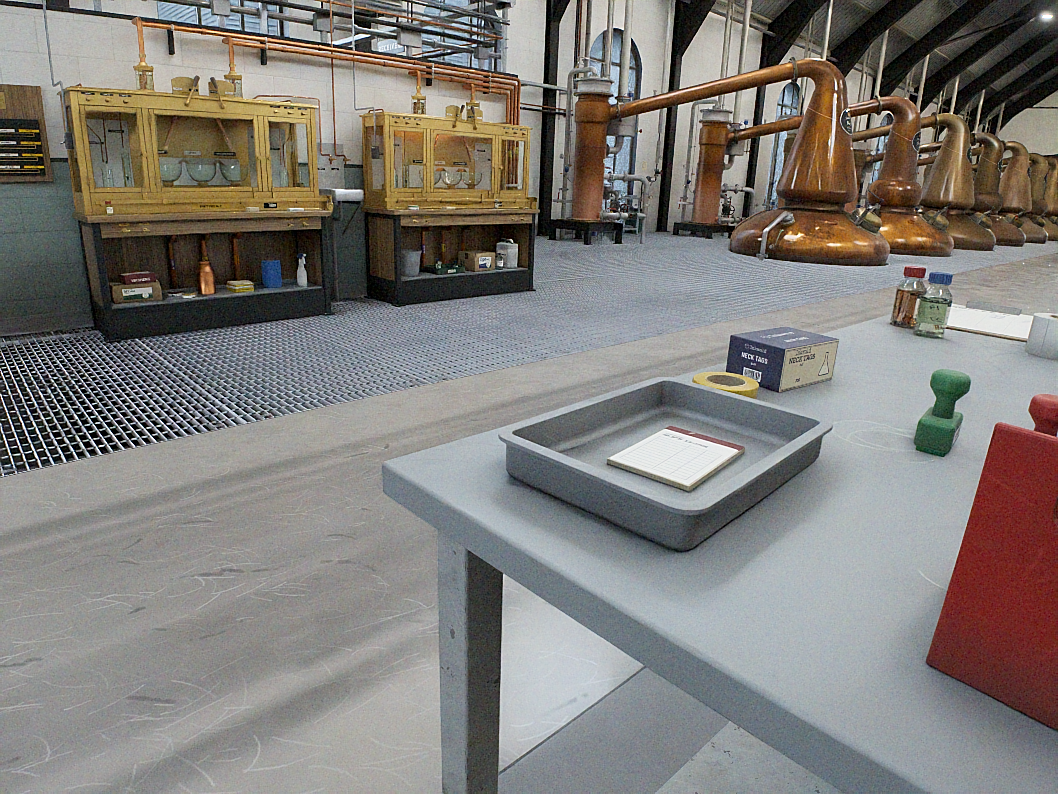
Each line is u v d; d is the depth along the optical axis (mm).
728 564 386
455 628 533
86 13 4046
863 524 437
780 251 10615
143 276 4314
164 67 4453
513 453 475
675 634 323
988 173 18648
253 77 4880
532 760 1260
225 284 5019
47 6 3893
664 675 330
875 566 388
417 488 473
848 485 496
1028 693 270
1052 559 256
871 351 927
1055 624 258
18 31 3834
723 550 401
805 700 282
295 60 5058
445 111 6110
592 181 11637
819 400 697
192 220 4302
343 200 5275
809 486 492
